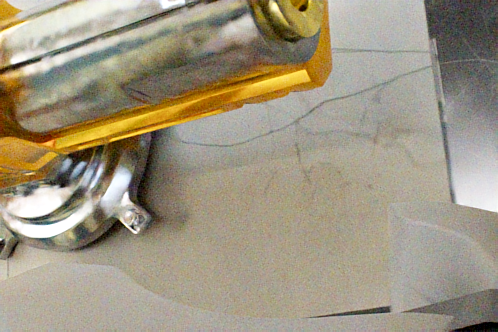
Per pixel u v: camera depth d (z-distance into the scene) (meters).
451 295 0.189
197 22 1.079
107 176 1.530
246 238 1.464
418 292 0.202
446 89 0.415
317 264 1.394
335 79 1.438
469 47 0.413
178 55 1.111
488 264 0.166
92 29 1.152
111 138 1.325
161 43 1.112
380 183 1.368
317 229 1.405
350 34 1.440
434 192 1.325
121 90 1.182
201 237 1.506
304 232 1.415
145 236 1.562
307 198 1.424
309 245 1.407
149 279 1.541
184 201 1.536
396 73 1.389
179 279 1.512
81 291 0.174
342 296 1.365
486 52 0.409
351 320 0.149
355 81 1.420
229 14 1.056
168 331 0.149
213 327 0.149
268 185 1.462
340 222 1.389
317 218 1.409
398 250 0.214
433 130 1.343
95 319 0.157
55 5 1.224
